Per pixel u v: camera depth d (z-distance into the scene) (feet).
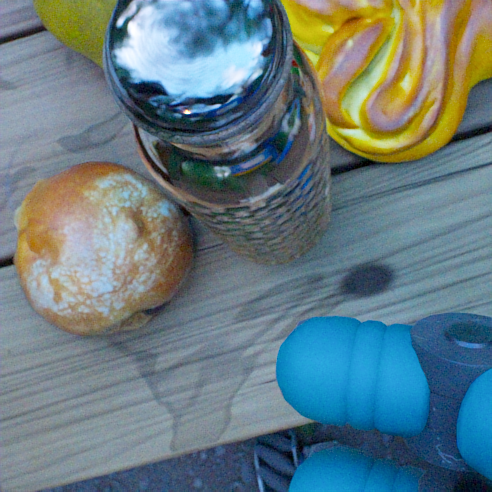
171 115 0.716
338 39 1.434
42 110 1.637
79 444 1.544
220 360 1.531
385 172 1.537
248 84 0.708
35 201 1.443
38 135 1.631
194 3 0.711
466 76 1.429
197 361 1.536
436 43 1.406
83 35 1.459
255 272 1.543
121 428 1.538
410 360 0.318
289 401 0.340
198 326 1.544
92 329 1.458
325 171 1.135
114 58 0.726
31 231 1.428
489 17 1.409
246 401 1.515
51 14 1.451
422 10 1.421
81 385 1.557
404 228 1.519
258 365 1.521
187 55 0.705
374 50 1.422
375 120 1.419
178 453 1.522
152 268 1.409
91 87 1.630
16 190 1.622
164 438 1.525
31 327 1.584
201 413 1.523
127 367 1.551
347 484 0.333
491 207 1.505
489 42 1.425
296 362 0.330
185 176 0.890
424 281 1.503
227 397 1.521
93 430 1.544
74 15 1.431
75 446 1.544
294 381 0.331
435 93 1.419
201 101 0.707
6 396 1.573
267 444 3.828
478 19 1.407
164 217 1.442
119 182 1.441
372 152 1.470
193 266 1.559
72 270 1.378
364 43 1.412
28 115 1.639
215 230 1.175
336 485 0.333
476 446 0.298
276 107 0.818
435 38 1.406
